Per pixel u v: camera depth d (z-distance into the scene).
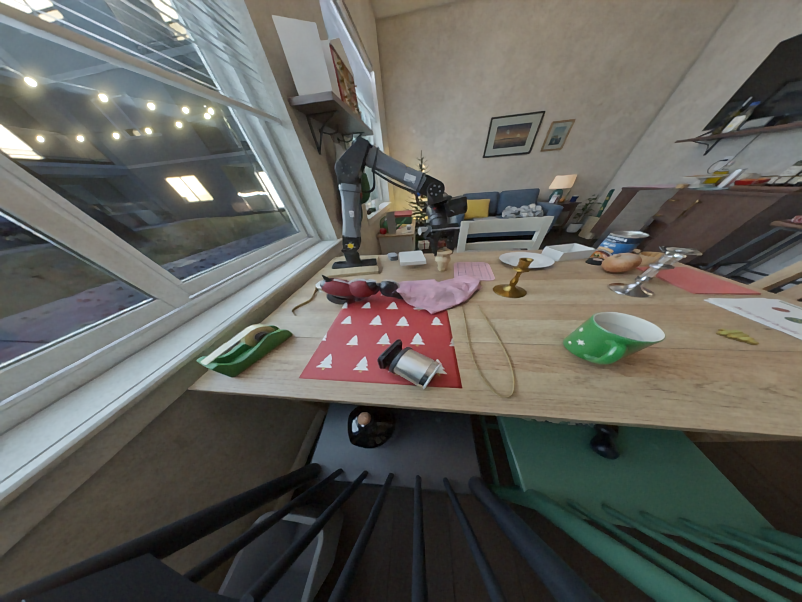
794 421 0.233
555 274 0.597
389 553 0.545
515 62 1.935
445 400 0.287
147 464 0.318
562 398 0.276
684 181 1.906
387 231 1.923
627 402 0.265
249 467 0.509
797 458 0.647
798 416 0.237
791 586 0.197
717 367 0.299
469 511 0.601
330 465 0.426
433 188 0.519
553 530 0.558
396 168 0.489
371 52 1.680
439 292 0.531
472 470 0.400
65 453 0.232
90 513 0.263
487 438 0.625
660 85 1.970
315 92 0.650
